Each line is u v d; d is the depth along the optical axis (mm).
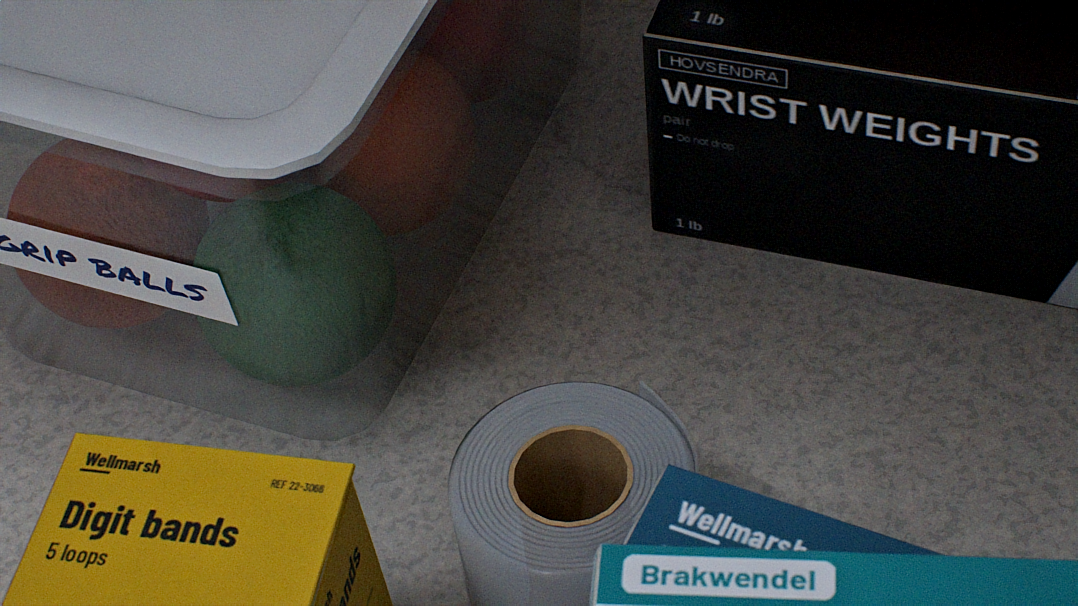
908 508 525
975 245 554
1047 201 534
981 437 537
